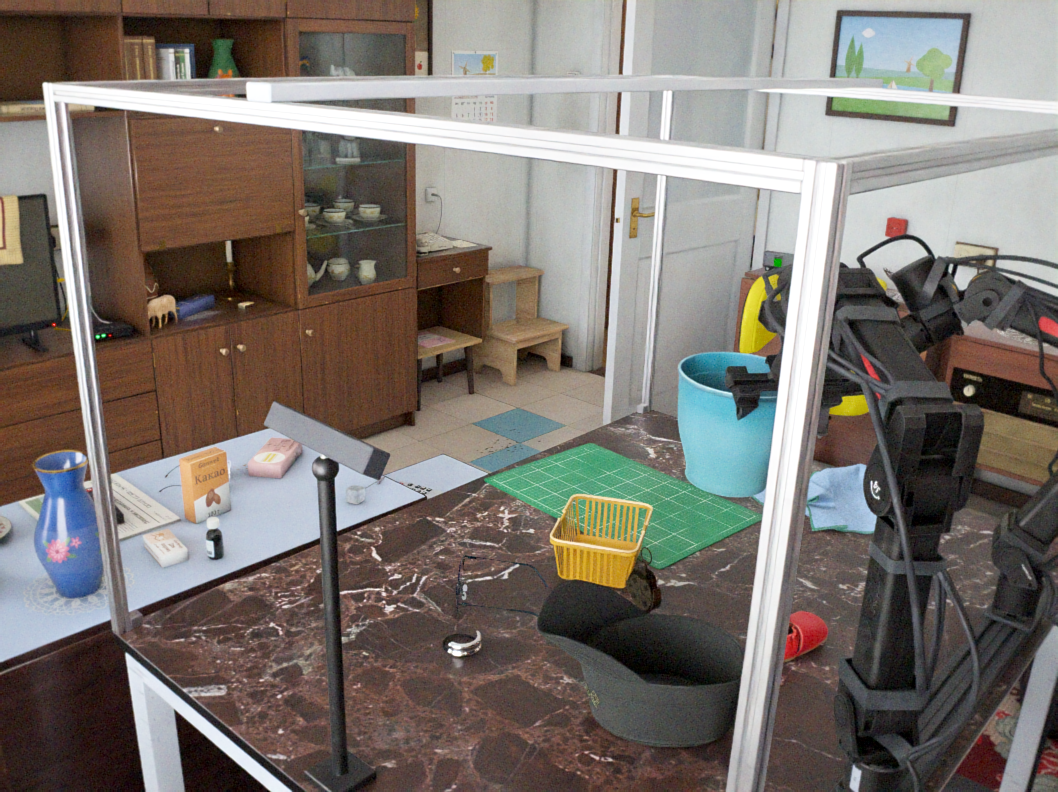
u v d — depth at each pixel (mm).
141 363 3312
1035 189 3444
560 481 1921
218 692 1274
